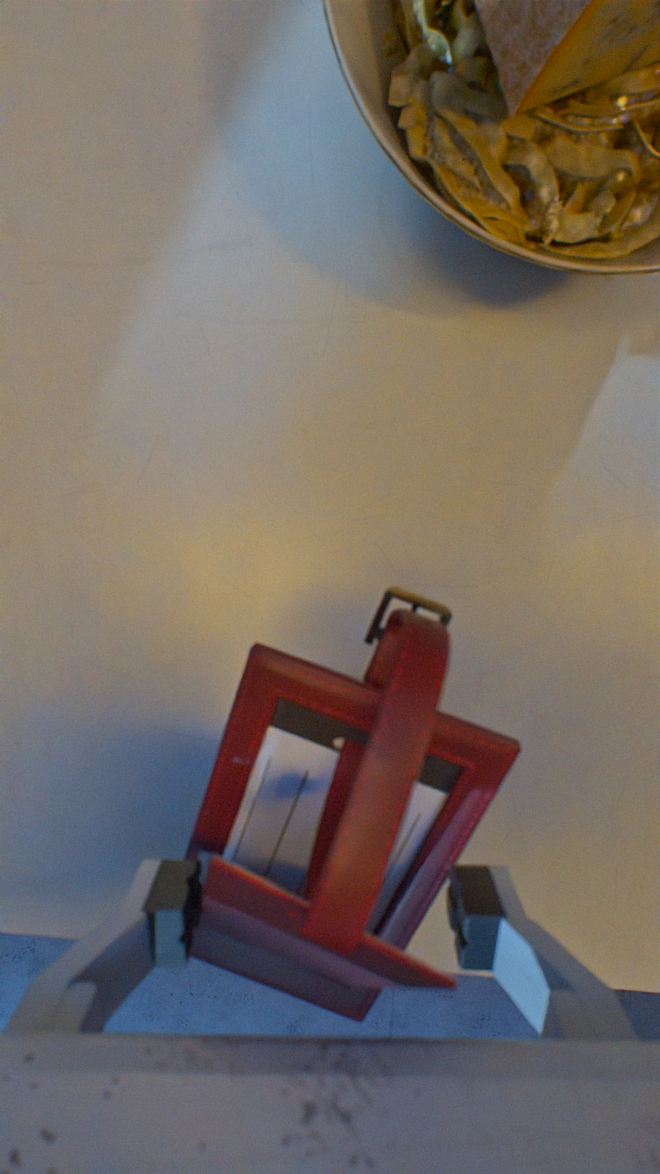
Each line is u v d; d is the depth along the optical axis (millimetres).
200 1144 74
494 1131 76
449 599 233
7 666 229
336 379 223
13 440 221
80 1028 95
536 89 162
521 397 226
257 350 221
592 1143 75
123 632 229
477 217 174
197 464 224
